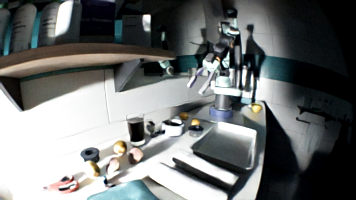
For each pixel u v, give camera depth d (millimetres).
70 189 231
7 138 212
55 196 202
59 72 339
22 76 228
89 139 454
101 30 271
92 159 357
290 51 773
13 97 184
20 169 237
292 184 709
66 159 364
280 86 1010
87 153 382
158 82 670
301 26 489
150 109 667
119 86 471
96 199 206
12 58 100
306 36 488
